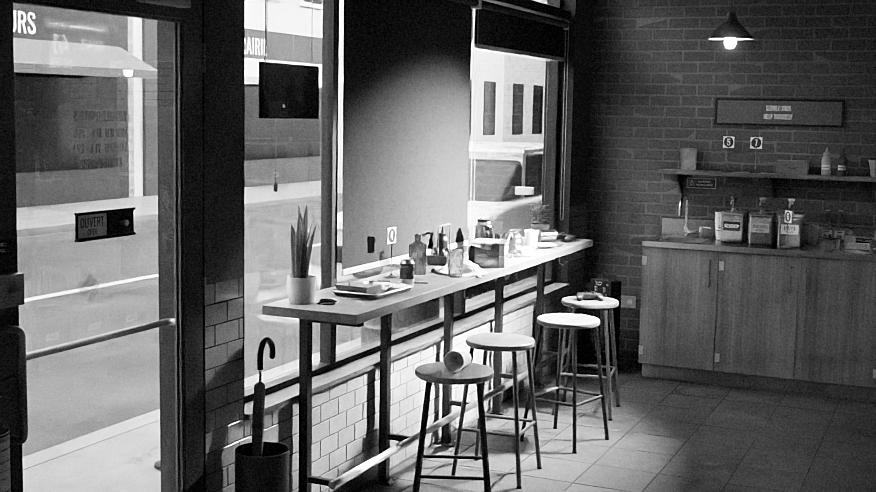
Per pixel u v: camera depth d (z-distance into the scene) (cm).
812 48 742.3
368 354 543.4
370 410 529.2
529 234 657.0
